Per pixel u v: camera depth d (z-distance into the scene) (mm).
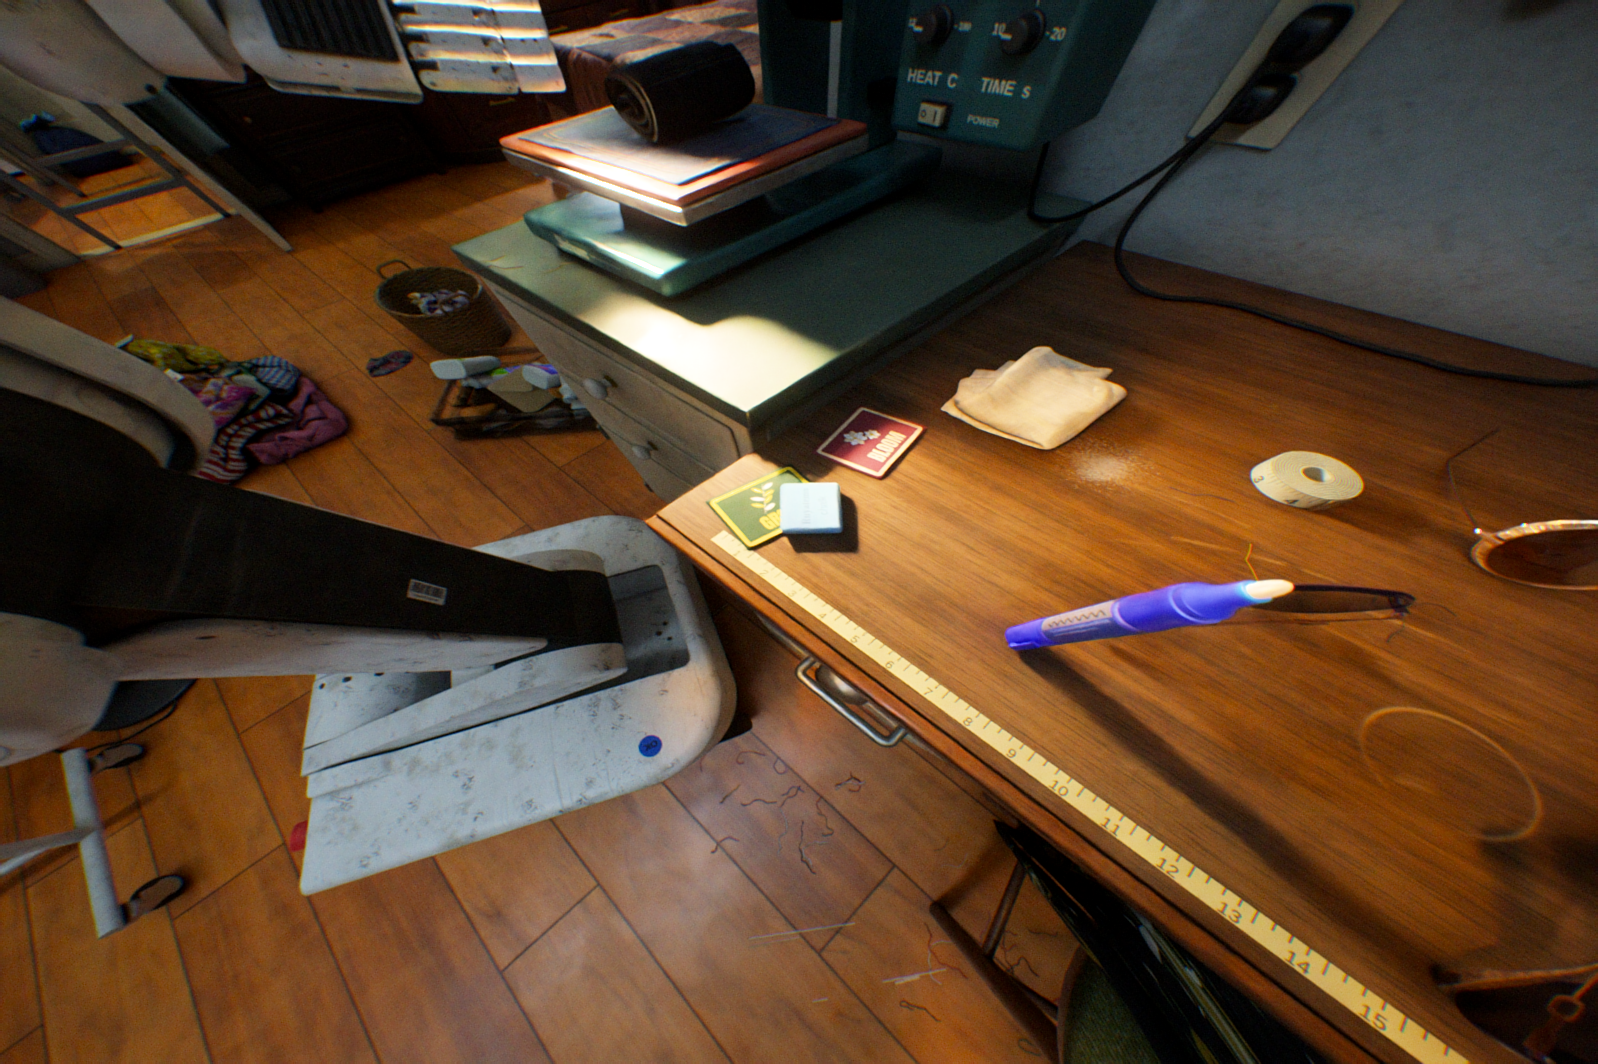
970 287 410
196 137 1845
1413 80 308
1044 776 217
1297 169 370
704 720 568
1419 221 351
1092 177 457
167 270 2157
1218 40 345
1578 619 242
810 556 292
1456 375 345
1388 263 378
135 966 737
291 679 991
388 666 349
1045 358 352
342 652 290
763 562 291
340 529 291
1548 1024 145
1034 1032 452
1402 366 354
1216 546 278
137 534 201
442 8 277
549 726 574
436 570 345
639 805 820
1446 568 262
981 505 305
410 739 538
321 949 735
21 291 2084
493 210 2317
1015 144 326
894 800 801
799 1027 654
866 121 438
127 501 204
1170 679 238
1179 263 451
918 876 740
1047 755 222
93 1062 678
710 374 342
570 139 381
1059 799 212
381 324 1776
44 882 809
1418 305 386
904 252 424
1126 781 214
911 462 330
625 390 490
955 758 224
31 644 149
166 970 732
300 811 847
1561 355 358
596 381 478
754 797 816
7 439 170
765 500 317
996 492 311
